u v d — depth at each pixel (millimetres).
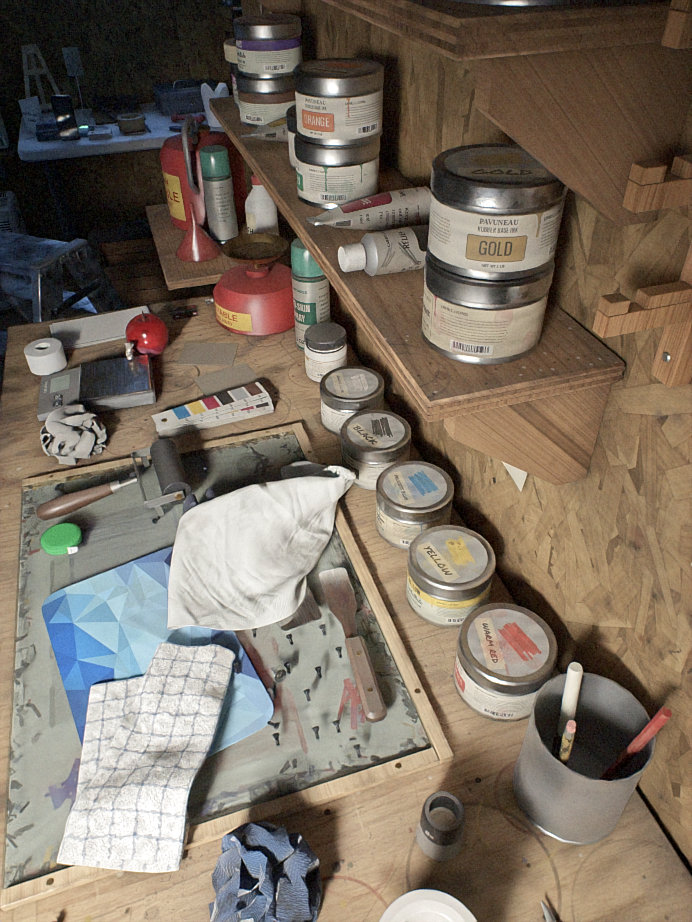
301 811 652
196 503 895
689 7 331
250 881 573
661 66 420
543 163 444
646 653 613
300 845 593
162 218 1713
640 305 445
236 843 584
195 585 827
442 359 559
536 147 427
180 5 3185
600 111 425
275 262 1508
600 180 455
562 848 624
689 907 587
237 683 742
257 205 1455
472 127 709
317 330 1181
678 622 562
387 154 943
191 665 740
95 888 606
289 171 921
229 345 1300
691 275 444
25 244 2047
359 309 630
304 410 1140
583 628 708
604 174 453
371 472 969
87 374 1181
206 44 3309
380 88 767
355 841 631
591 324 588
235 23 1015
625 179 460
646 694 626
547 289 534
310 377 1205
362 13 477
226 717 712
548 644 706
